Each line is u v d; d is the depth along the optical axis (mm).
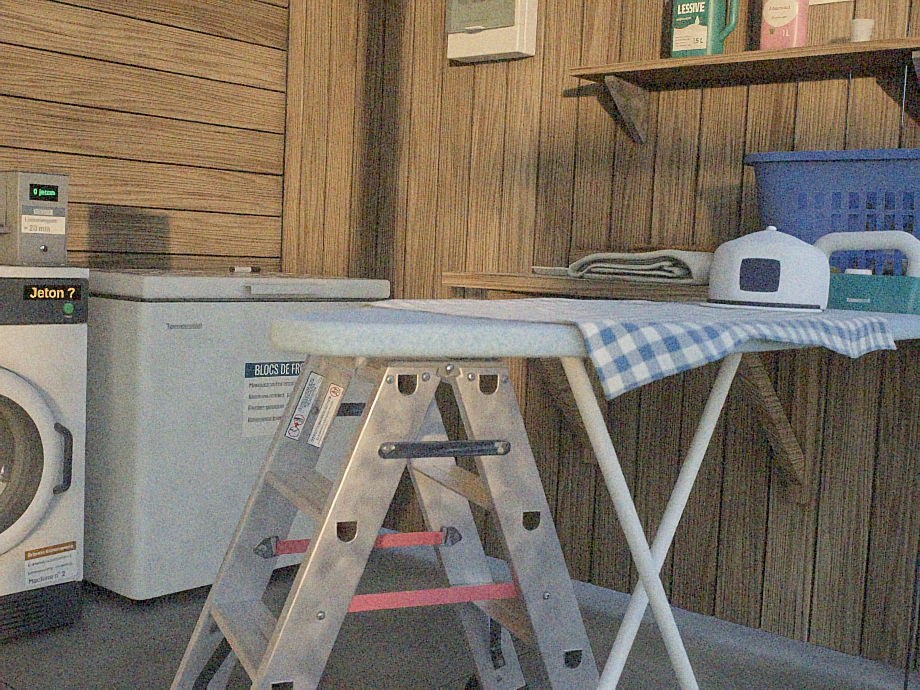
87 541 2960
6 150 3112
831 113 2596
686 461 1567
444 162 3377
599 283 2393
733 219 2766
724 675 2596
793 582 2695
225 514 3003
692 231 2846
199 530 2943
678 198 2863
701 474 2847
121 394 2832
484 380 1826
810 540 2664
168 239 3531
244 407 3018
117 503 2860
